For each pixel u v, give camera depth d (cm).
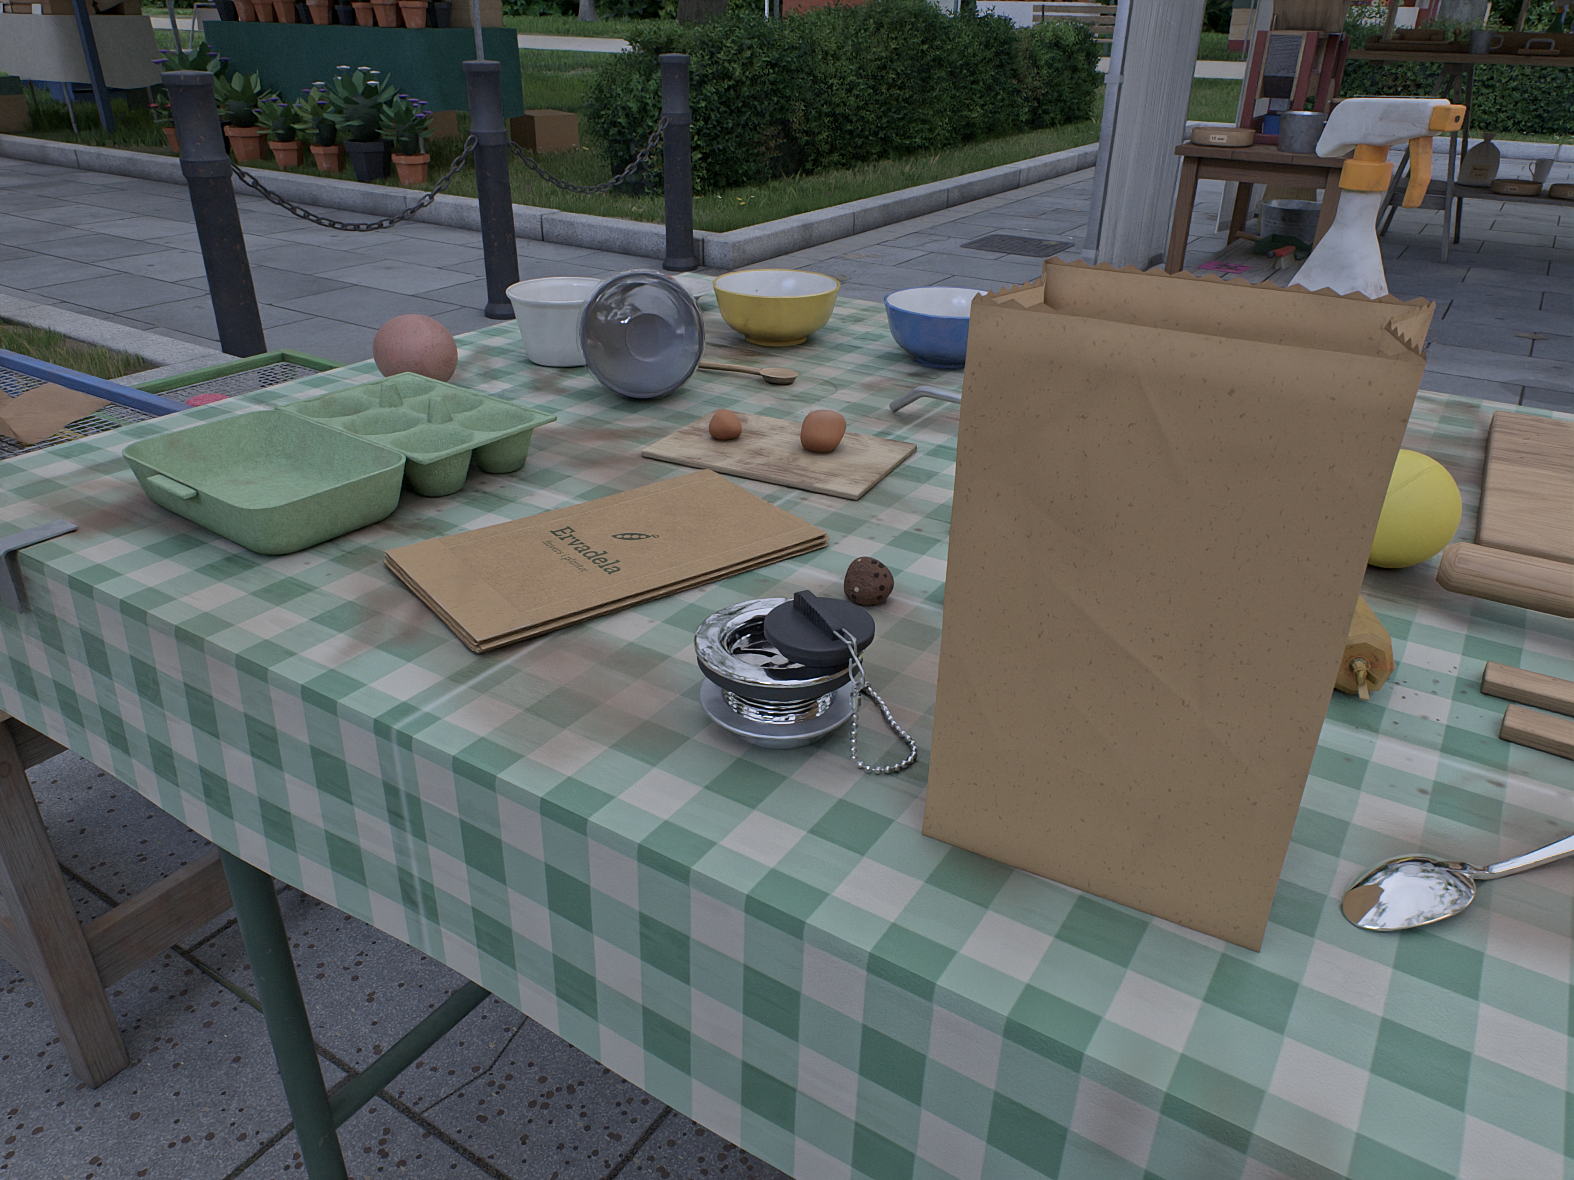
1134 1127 33.2
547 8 3616.8
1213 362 30.4
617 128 556.3
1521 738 47.7
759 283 107.1
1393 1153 30.6
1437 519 59.2
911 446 77.8
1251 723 34.0
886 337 105.4
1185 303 36.7
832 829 42.3
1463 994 35.7
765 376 91.5
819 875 40.0
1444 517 59.3
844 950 37.3
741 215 519.6
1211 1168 32.2
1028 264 497.5
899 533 66.2
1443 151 927.9
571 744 46.8
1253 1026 34.4
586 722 48.3
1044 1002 35.1
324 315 396.3
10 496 68.8
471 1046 120.7
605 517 65.7
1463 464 78.0
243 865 70.5
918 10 692.6
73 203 597.1
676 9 3548.3
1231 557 32.4
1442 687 52.0
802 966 38.7
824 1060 40.0
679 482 70.4
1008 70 833.3
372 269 464.8
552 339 93.1
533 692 50.3
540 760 45.8
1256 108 551.4
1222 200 539.6
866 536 65.7
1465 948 37.4
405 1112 113.6
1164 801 36.6
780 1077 41.7
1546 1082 32.8
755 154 592.6
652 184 567.3
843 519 67.8
